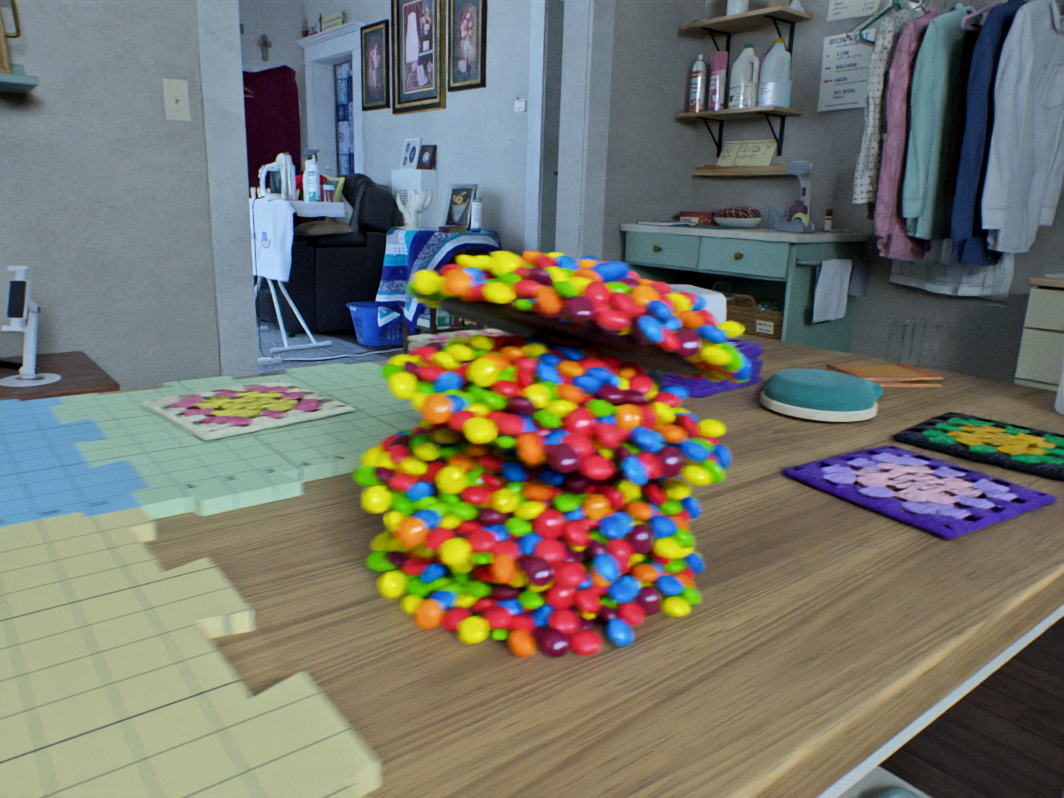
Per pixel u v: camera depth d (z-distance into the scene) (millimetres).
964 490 536
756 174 3327
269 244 4524
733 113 3236
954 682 367
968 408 791
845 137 3075
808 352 1070
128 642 322
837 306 2853
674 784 267
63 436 584
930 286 2829
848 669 336
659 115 3478
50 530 425
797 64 3195
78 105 2128
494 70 4761
